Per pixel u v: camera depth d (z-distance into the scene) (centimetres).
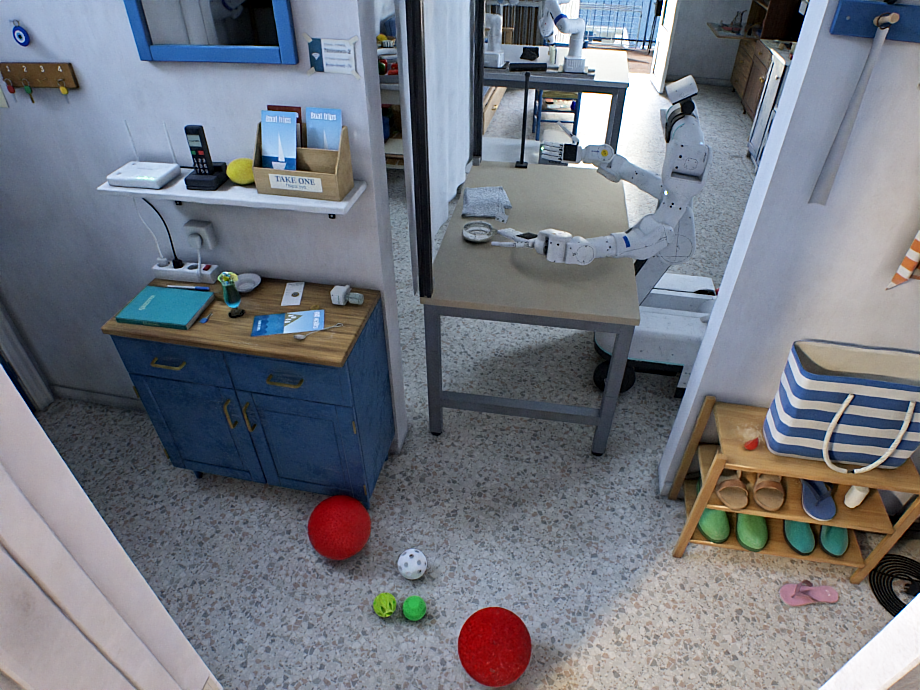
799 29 501.7
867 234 144.3
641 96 627.3
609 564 198.5
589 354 285.9
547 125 548.0
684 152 189.5
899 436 151.2
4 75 161.6
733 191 436.6
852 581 190.5
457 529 209.4
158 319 170.6
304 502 217.9
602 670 171.1
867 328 160.8
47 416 250.9
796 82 129.7
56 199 189.0
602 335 249.1
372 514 214.1
